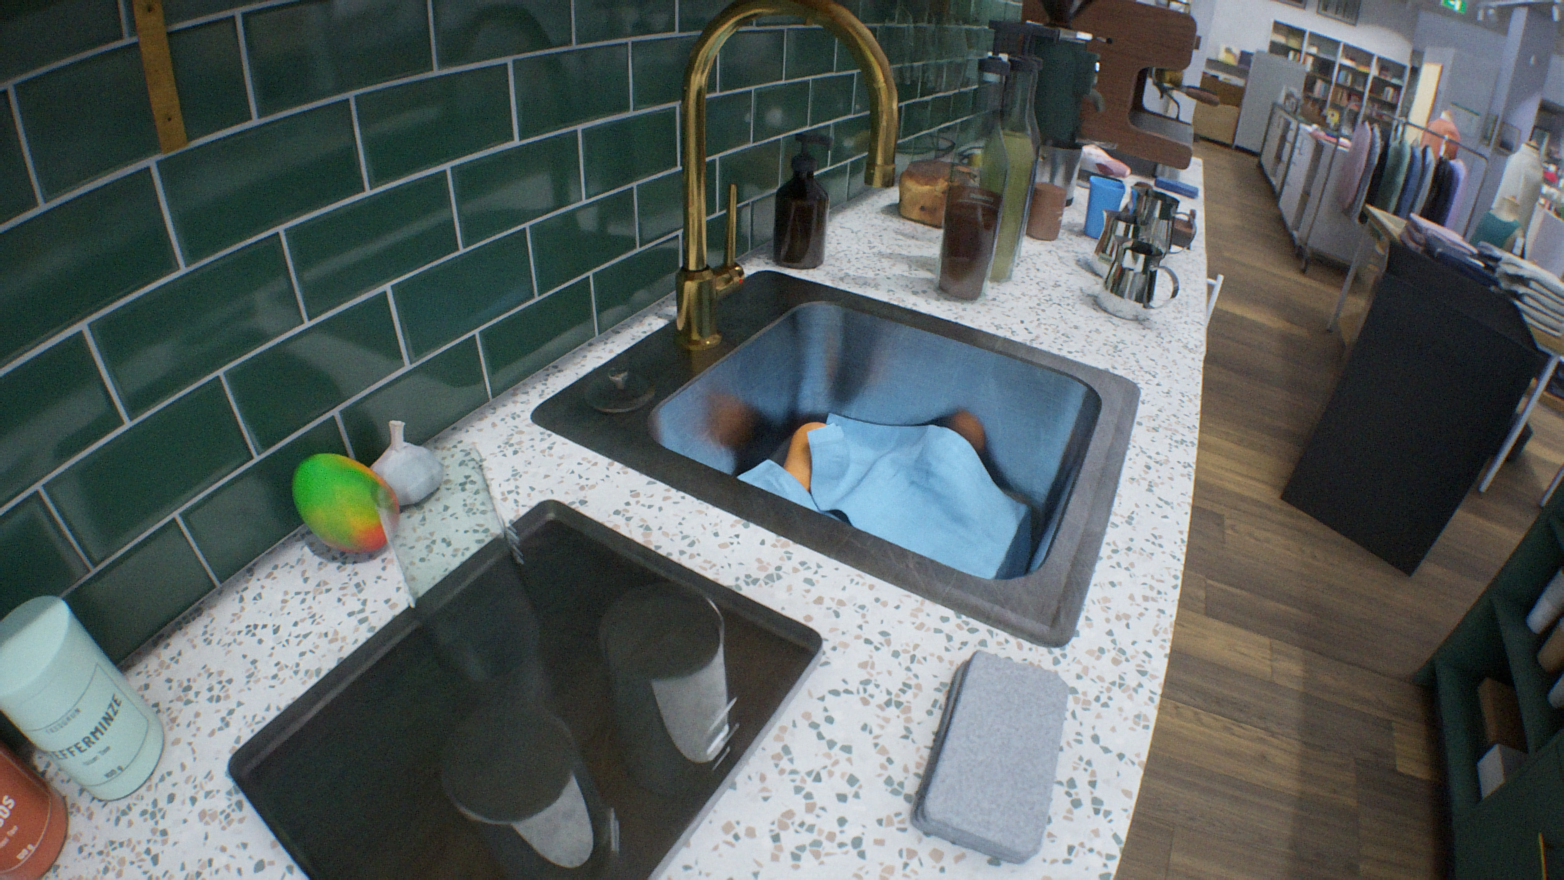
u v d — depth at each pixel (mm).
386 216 470
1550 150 5821
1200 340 827
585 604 454
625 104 645
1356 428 1734
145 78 271
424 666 403
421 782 340
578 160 623
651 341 739
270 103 352
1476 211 5388
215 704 356
